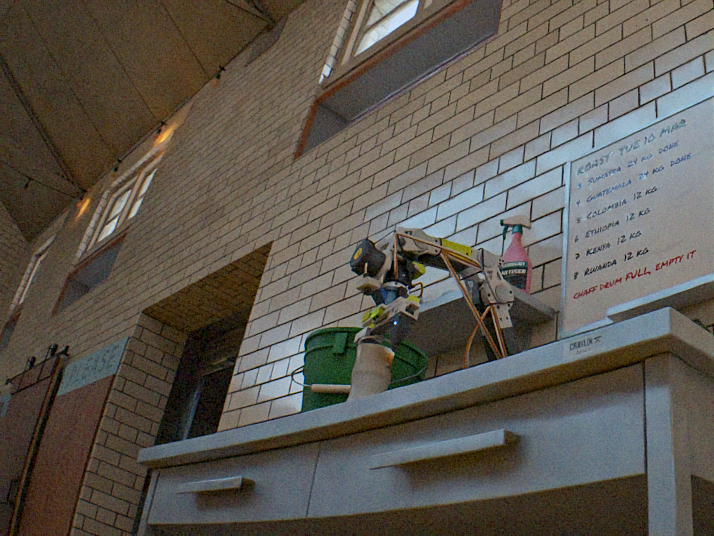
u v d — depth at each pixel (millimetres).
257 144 4459
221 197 4359
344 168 3447
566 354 989
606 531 1130
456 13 3766
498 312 1635
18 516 4589
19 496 3944
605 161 2272
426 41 3910
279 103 4623
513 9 3275
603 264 2025
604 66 2588
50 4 6755
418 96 3378
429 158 2988
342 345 1535
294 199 3620
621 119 2362
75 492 3409
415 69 4064
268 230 3616
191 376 4318
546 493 936
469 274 1704
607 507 999
